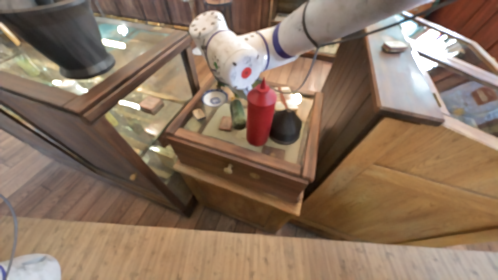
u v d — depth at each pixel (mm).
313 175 508
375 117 399
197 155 634
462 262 473
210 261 475
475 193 454
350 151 507
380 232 839
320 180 684
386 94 380
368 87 480
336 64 1015
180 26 2877
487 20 2373
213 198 1003
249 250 491
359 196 668
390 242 885
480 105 665
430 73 646
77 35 399
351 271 461
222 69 398
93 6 3376
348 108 590
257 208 838
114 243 502
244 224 1212
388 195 599
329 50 2474
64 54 410
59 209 1277
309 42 336
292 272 460
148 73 537
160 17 3064
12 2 393
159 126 946
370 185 593
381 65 454
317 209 902
